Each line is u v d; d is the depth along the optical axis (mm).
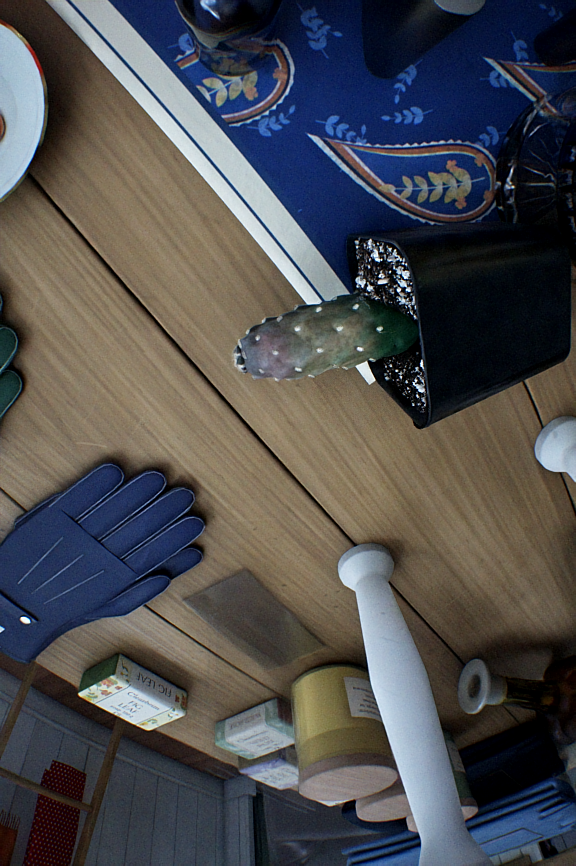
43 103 166
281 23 173
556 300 182
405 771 195
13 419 258
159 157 200
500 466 308
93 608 323
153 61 176
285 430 279
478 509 325
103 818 1505
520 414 289
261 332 197
